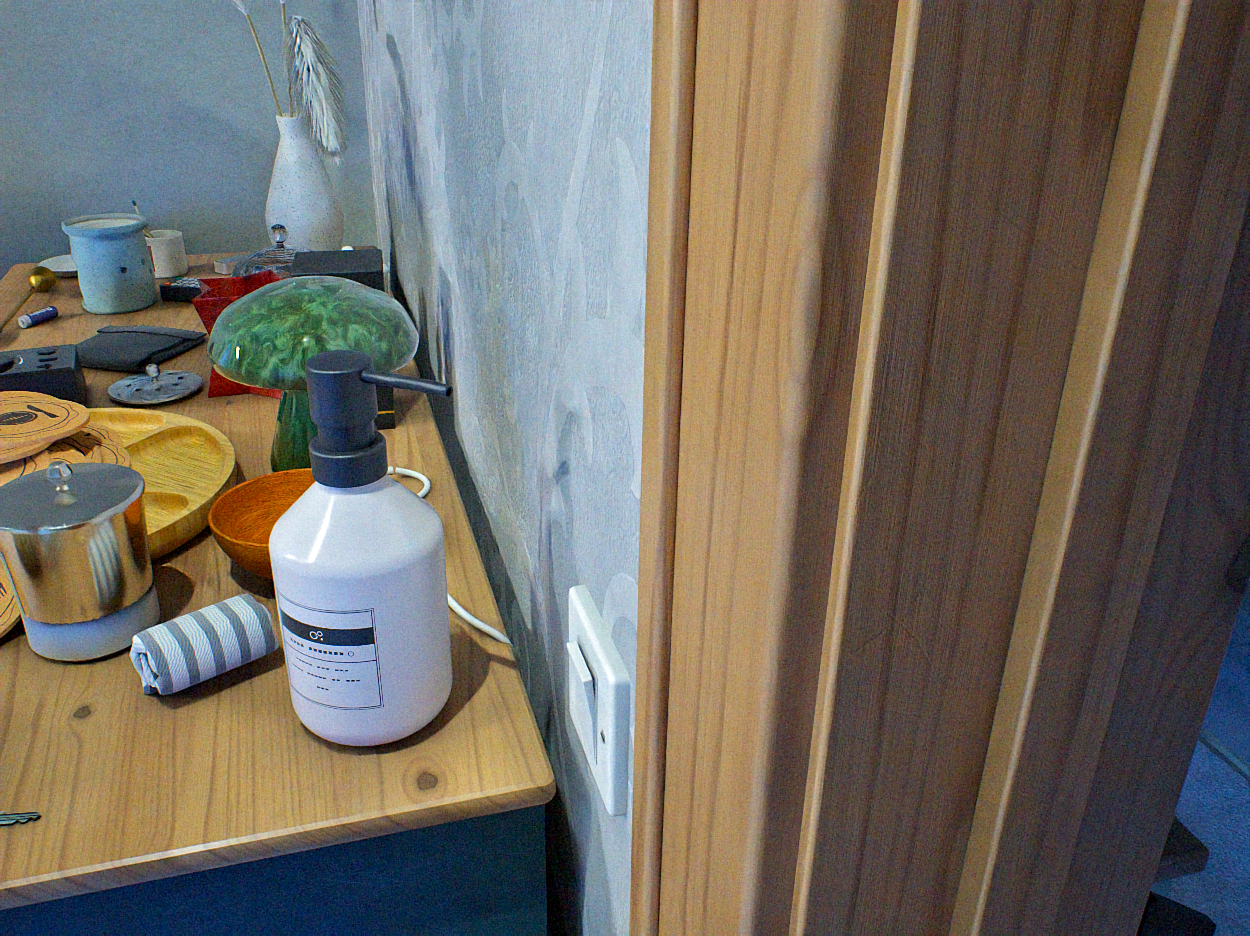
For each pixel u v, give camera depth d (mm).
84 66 1731
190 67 1775
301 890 588
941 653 273
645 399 323
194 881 565
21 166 1766
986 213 222
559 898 750
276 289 817
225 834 543
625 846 531
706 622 308
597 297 467
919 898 314
